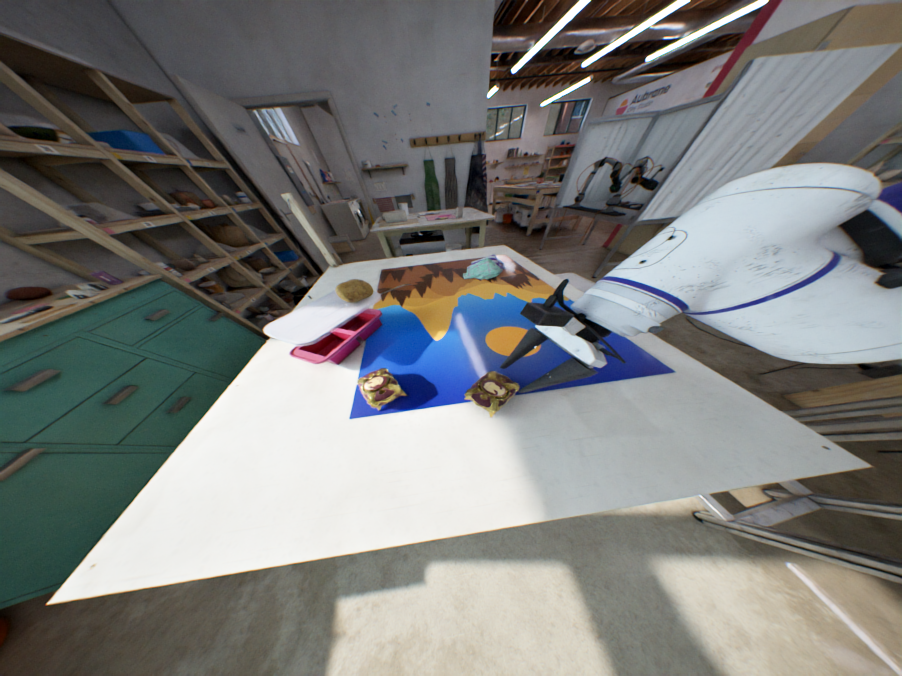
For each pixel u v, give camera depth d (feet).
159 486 1.077
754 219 0.496
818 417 1.920
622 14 10.891
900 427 1.112
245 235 5.933
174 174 5.461
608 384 1.340
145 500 1.030
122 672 1.869
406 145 7.839
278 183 7.415
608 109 20.700
